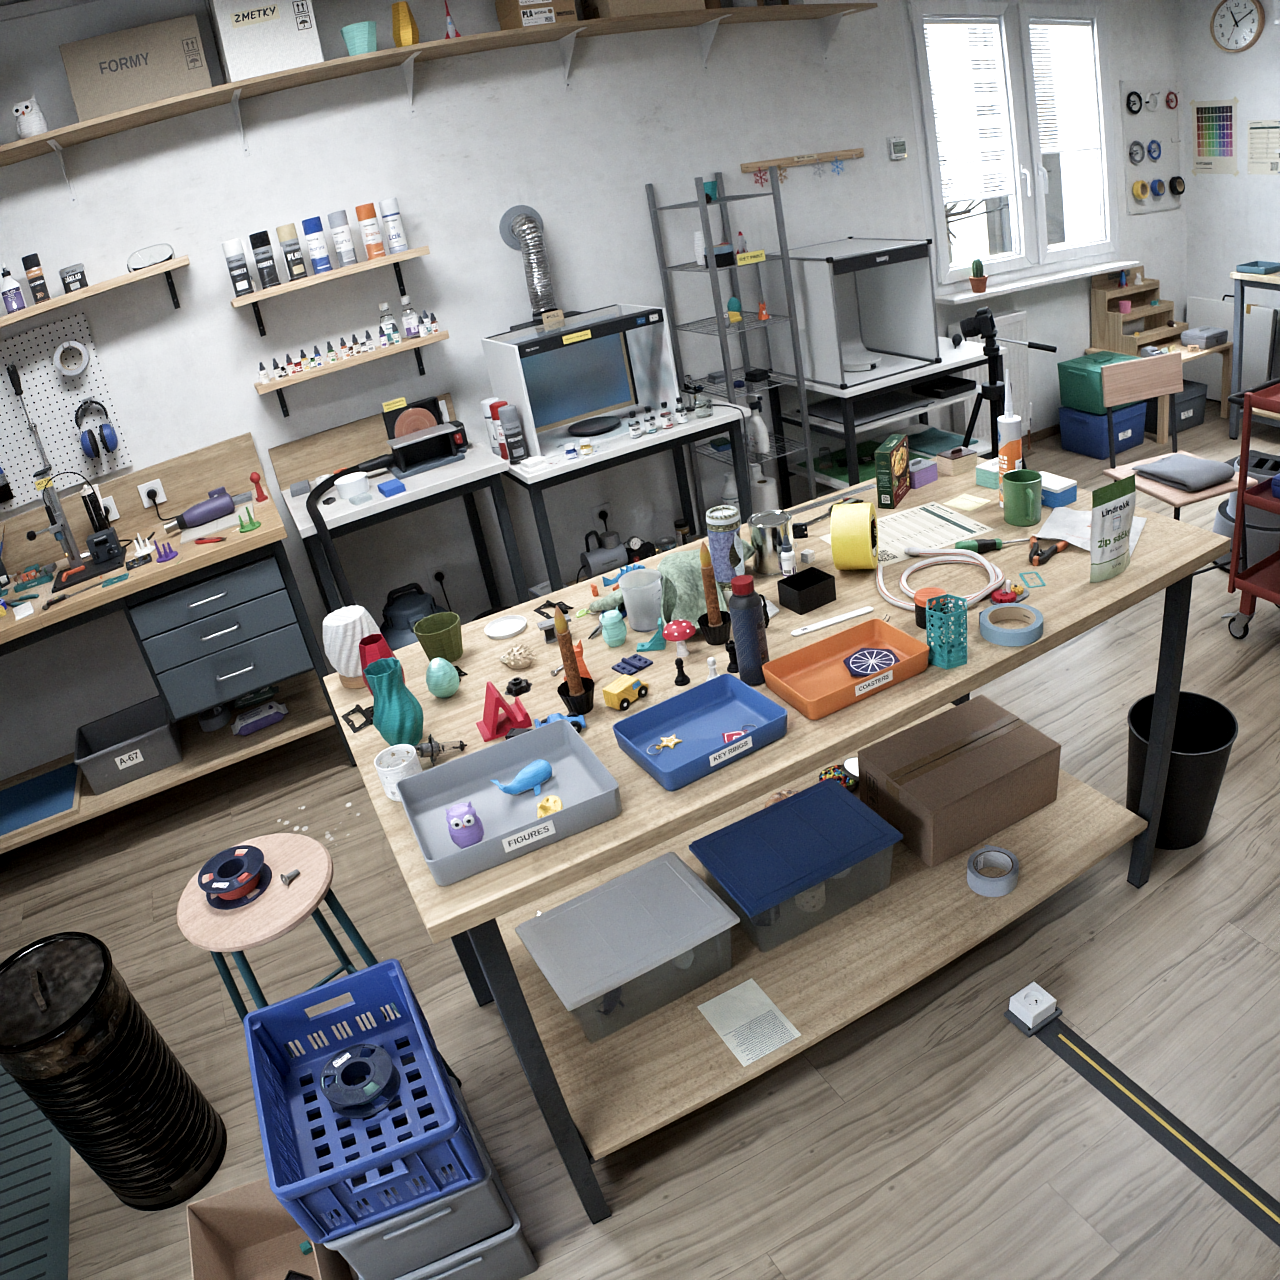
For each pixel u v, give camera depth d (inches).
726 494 154.90
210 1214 60.13
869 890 77.31
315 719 122.30
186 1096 68.75
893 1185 61.17
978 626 59.87
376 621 142.70
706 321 145.67
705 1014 68.89
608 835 48.17
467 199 125.79
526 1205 64.84
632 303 142.49
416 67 115.54
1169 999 69.36
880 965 69.85
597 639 67.69
